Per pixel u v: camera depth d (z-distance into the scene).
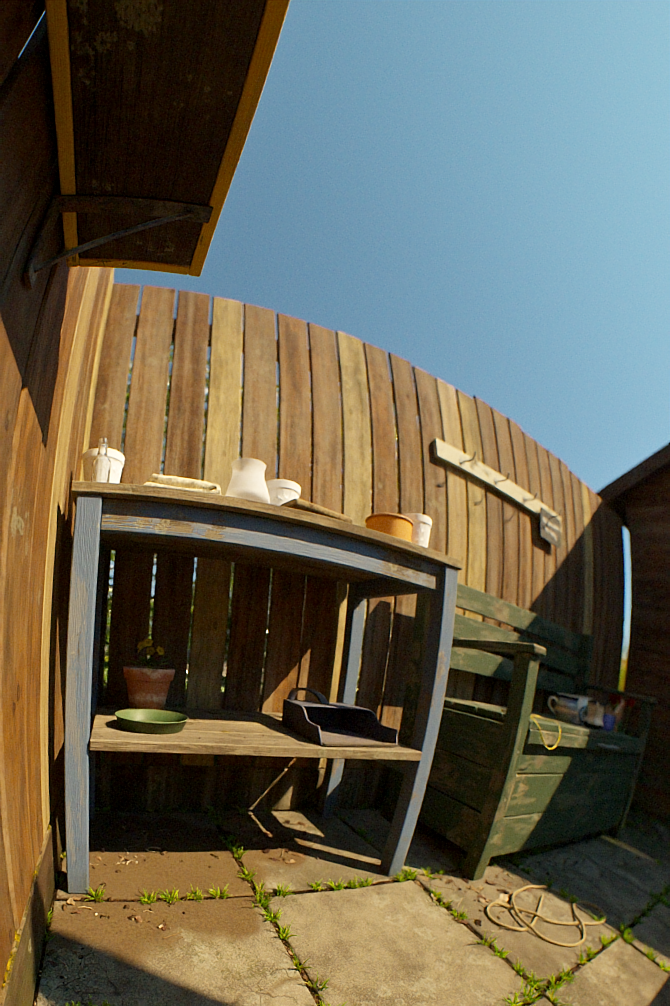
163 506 0.623
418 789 0.831
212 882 0.867
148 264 0.254
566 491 1.101
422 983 0.537
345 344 0.881
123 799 1.222
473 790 0.886
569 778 0.842
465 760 0.921
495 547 1.146
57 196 0.133
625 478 0.987
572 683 1.258
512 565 1.176
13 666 0.418
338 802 1.329
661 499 0.829
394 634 1.193
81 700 0.683
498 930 0.641
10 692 0.413
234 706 1.191
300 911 0.765
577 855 0.920
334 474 1.026
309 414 0.960
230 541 0.653
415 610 1.099
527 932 0.614
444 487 1.064
